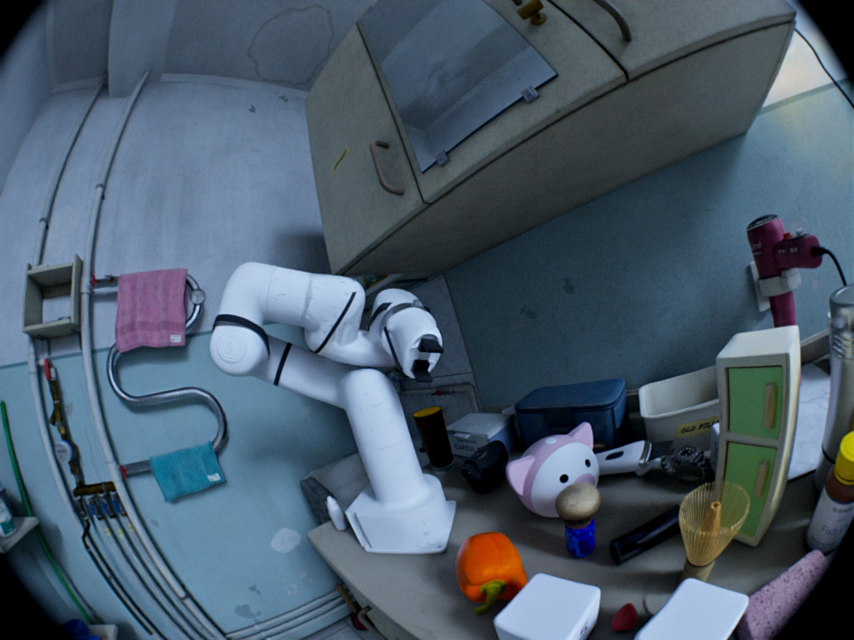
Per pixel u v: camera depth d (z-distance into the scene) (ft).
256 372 1.135
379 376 1.212
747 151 0.698
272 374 1.358
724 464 0.391
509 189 1.244
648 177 1.318
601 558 0.569
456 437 1.911
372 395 1.135
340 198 1.708
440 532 1.036
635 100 0.610
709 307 1.131
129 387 1.801
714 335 1.109
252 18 2.268
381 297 1.342
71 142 1.177
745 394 0.358
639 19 0.363
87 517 0.752
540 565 0.673
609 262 1.642
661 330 1.406
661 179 1.252
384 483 1.089
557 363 2.018
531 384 2.204
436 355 1.099
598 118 0.732
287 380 1.403
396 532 0.990
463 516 1.177
